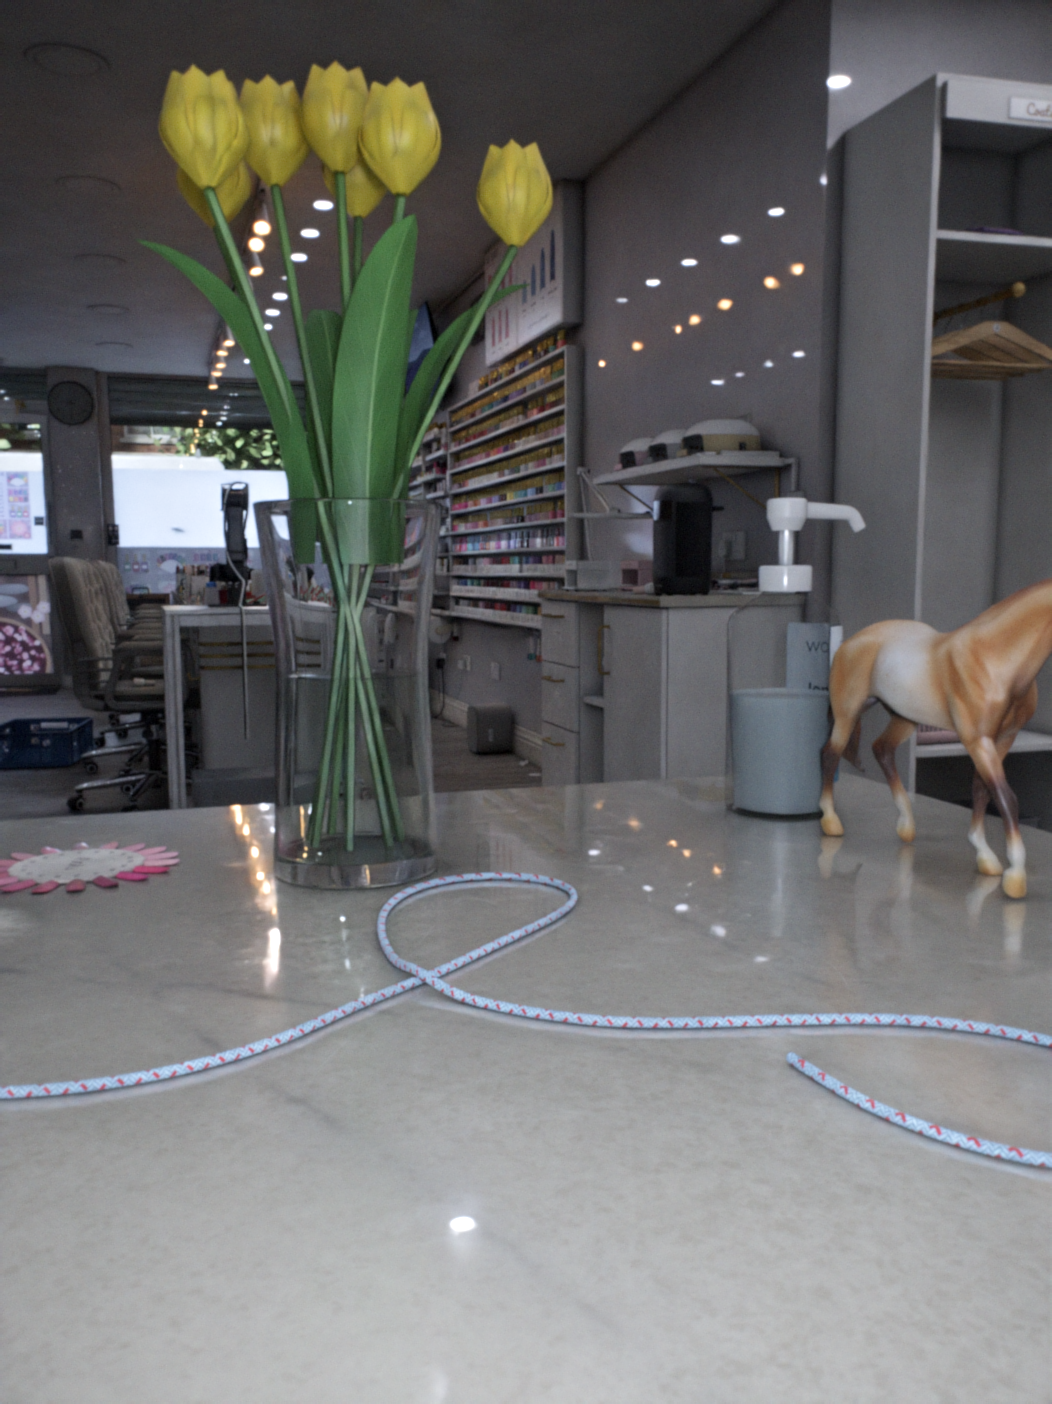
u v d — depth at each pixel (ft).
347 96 1.870
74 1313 0.847
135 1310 0.849
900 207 9.641
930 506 10.988
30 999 1.458
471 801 2.663
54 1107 1.167
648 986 1.485
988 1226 0.951
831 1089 1.186
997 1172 1.034
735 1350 0.802
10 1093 1.183
